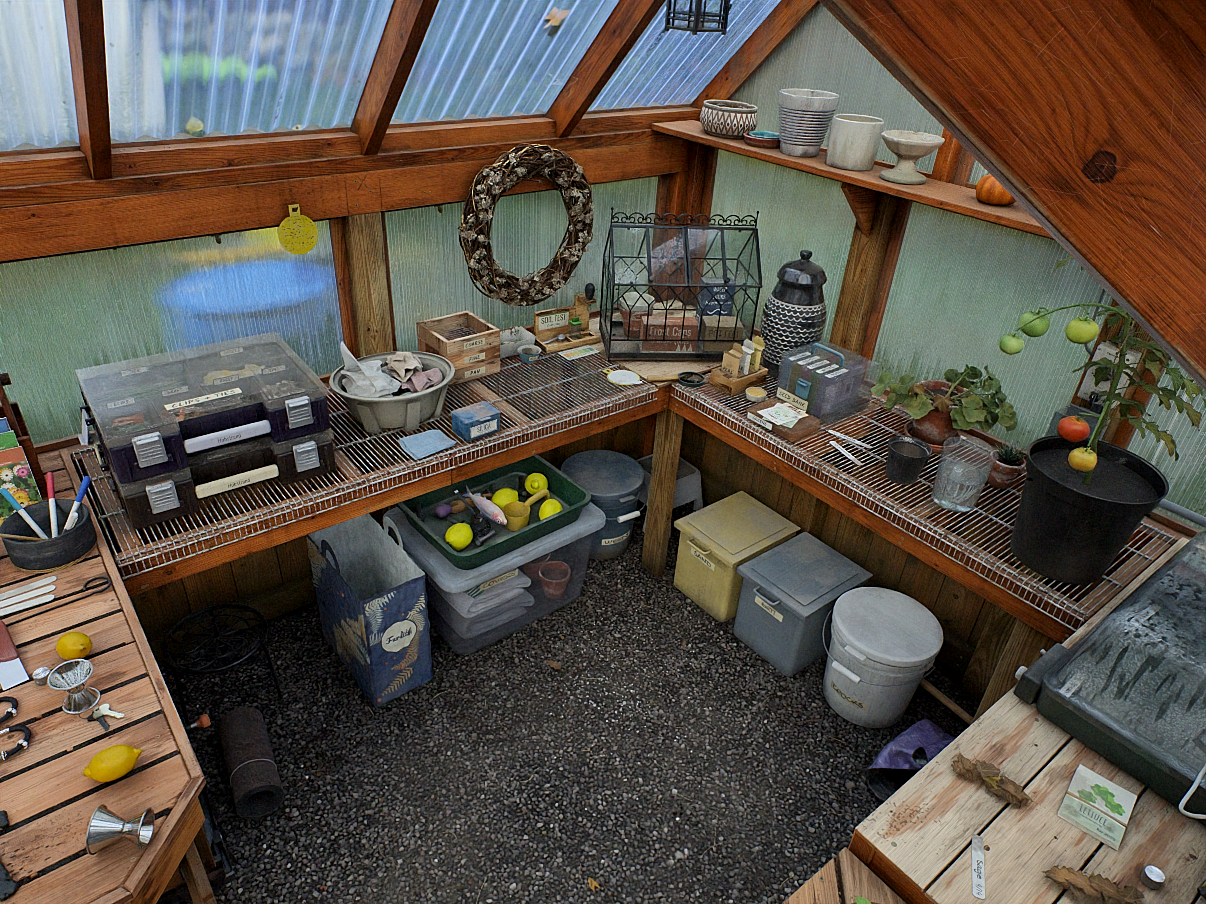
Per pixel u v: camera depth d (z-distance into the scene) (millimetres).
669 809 2081
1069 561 1650
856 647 2197
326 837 1970
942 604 2546
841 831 2058
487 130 2231
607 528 2840
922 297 2268
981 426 2043
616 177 2569
